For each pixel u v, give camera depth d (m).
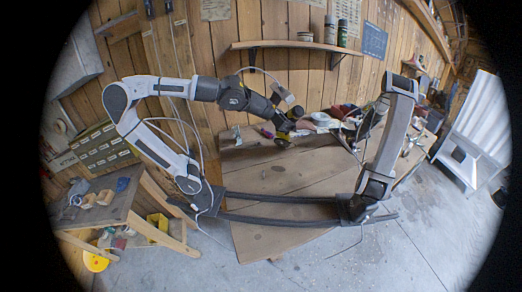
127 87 0.142
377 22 0.639
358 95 1.069
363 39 0.722
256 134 0.795
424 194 1.167
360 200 0.324
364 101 1.147
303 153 0.654
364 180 0.296
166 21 0.275
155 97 0.546
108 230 0.566
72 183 0.326
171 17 0.274
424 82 1.293
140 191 0.826
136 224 0.400
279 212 0.429
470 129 0.771
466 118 0.806
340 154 0.639
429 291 0.363
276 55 0.670
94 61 0.226
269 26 0.548
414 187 1.291
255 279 0.786
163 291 0.558
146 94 0.175
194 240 1.008
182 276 0.715
